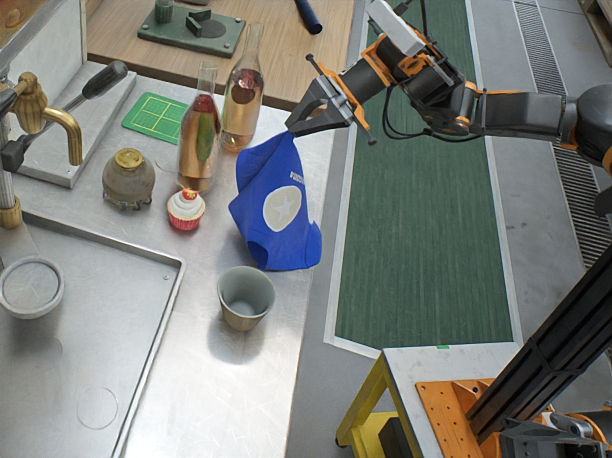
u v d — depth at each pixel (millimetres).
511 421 722
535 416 1097
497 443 1121
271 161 944
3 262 933
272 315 958
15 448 783
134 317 937
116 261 1015
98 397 840
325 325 1883
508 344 1356
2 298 867
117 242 1018
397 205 2284
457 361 1318
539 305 1978
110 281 984
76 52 1352
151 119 1307
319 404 1693
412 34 772
